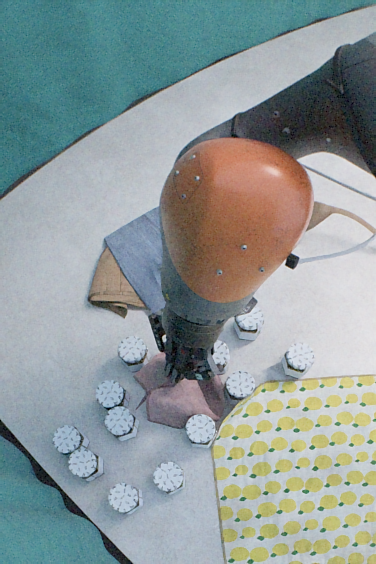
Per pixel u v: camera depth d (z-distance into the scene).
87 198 0.733
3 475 0.520
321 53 0.792
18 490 0.514
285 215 0.285
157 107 0.763
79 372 0.694
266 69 0.781
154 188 0.734
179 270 0.361
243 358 0.696
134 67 0.675
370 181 0.739
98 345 0.699
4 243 0.724
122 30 0.568
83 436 0.651
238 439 0.681
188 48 0.698
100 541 0.654
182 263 0.347
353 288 0.710
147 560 0.663
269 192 0.268
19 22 0.426
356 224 0.726
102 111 0.723
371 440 0.681
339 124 0.243
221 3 0.619
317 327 0.702
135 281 0.701
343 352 0.697
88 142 0.752
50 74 0.565
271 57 0.788
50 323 0.704
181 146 0.747
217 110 0.761
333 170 0.741
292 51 0.792
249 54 0.789
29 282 0.713
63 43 0.517
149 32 0.603
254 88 0.771
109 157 0.745
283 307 0.706
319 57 0.790
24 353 0.698
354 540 0.664
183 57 0.714
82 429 0.684
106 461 0.679
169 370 0.594
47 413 0.687
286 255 0.333
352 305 0.707
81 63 0.579
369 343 0.699
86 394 0.690
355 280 0.712
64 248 0.720
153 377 0.670
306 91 0.250
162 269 0.396
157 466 0.626
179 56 0.704
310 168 0.369
